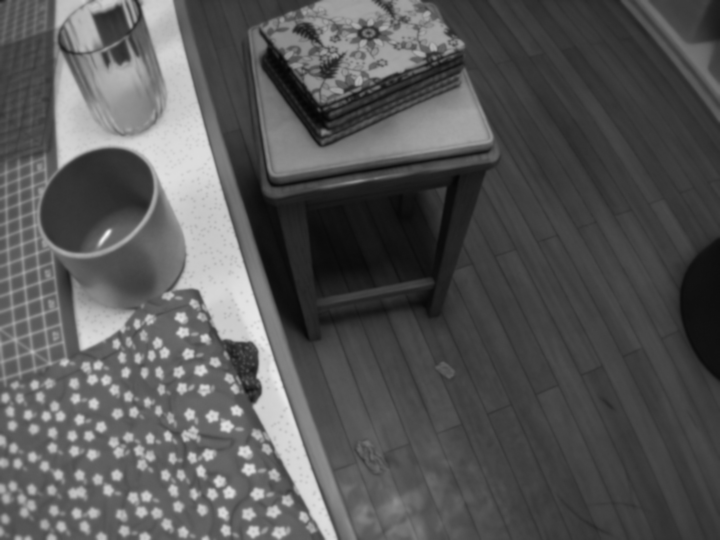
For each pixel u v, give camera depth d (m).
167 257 0.382
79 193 0.388
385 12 0.828
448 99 0.865
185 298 0.374
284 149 0.821
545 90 1.713
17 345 0.384
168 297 0.370
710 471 1.212
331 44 0.795
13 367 0.376
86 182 0.386
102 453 0.345
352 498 1.193
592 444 1.249
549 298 1.408
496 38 1.809
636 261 1.459
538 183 1.558
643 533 1.153
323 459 0.361
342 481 1.208
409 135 0.832
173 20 0.538
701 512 1.168
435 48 0.795
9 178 0.449
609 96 1.715
